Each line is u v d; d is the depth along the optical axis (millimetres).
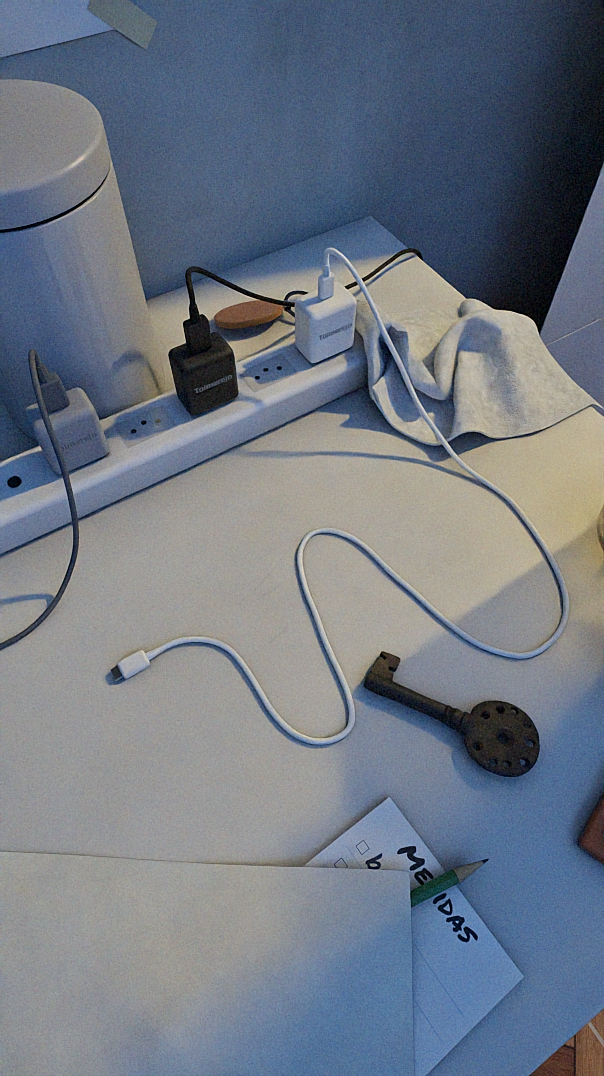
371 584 445
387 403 514
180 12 464
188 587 444
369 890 339
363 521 472
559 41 657
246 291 489
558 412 523
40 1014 320
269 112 550
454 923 337
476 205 760
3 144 359
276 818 367
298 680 409
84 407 422
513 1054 312
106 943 335
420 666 414
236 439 499
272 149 575
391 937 327
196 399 464
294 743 389
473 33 599
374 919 331
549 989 326
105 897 346
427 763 382
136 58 470
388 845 356
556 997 324
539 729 393
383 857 353
